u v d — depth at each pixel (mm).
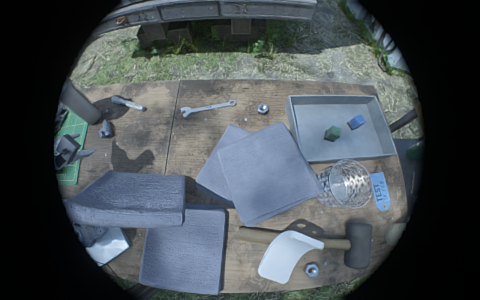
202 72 1654
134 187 316
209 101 521
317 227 392
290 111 467
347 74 1667
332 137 447
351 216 399
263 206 352
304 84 547
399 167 444
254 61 1709
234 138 455
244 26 1498
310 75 1644
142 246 373
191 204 403
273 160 391
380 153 457
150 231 366
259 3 1206
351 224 355
